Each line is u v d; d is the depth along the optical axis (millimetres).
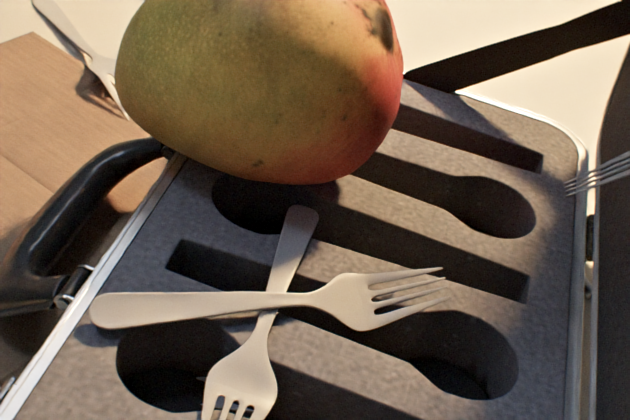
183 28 416
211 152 438
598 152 556
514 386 410
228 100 414
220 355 408
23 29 643
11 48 614
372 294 432
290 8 408
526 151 563
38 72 600
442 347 455
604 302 433
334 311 417
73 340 375
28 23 650
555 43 553
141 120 452
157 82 427
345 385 388
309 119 416
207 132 428
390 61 439
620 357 375
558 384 416
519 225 529
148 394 409
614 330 398
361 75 418
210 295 397
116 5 695
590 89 753
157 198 451
